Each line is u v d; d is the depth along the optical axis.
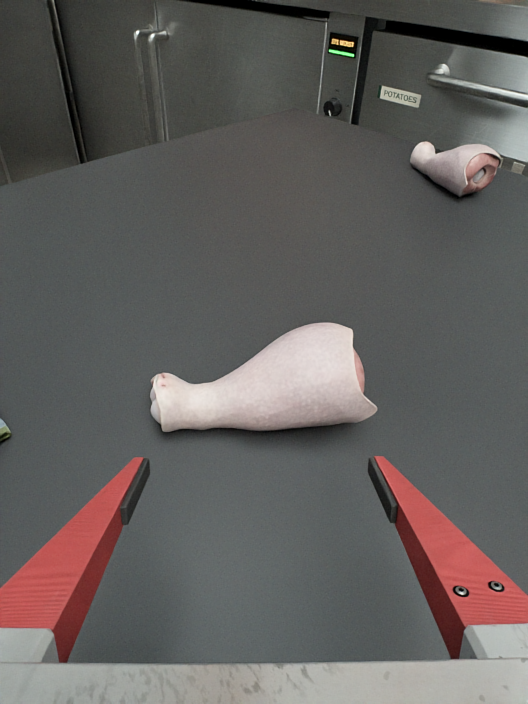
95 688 0.070
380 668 0.074
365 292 0.364
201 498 0.227
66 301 0.342
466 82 0.675
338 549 0.210
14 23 1.370
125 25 1.225
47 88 1.527
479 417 0.272
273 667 0.074
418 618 0.190
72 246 0.402
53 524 0.214
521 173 0.724
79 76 1.498
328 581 0.200
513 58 0.661
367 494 0.232
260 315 0.338
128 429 0.257
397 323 0.336
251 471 0.240
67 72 1.613
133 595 0.193
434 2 0.688
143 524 0.216
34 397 0.272
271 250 0.407
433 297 0.362
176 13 1.081
